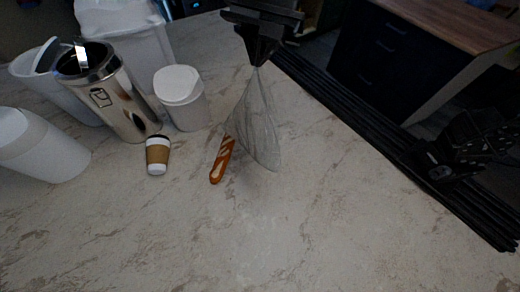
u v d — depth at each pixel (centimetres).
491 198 45.9
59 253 40.1
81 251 40.4
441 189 46.3
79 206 45.6
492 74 222.5
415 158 50.5
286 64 76.0
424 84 122.4
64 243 41.2
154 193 47.8
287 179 50.8
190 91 47.3
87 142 56.1
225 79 74.1
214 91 70.0
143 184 49.1
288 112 64.8
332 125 61.9
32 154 39.8
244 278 38.3
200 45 87.7
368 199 48.1
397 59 132.5
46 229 42.6
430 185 46.8
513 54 165.3
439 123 176.8
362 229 44.1
